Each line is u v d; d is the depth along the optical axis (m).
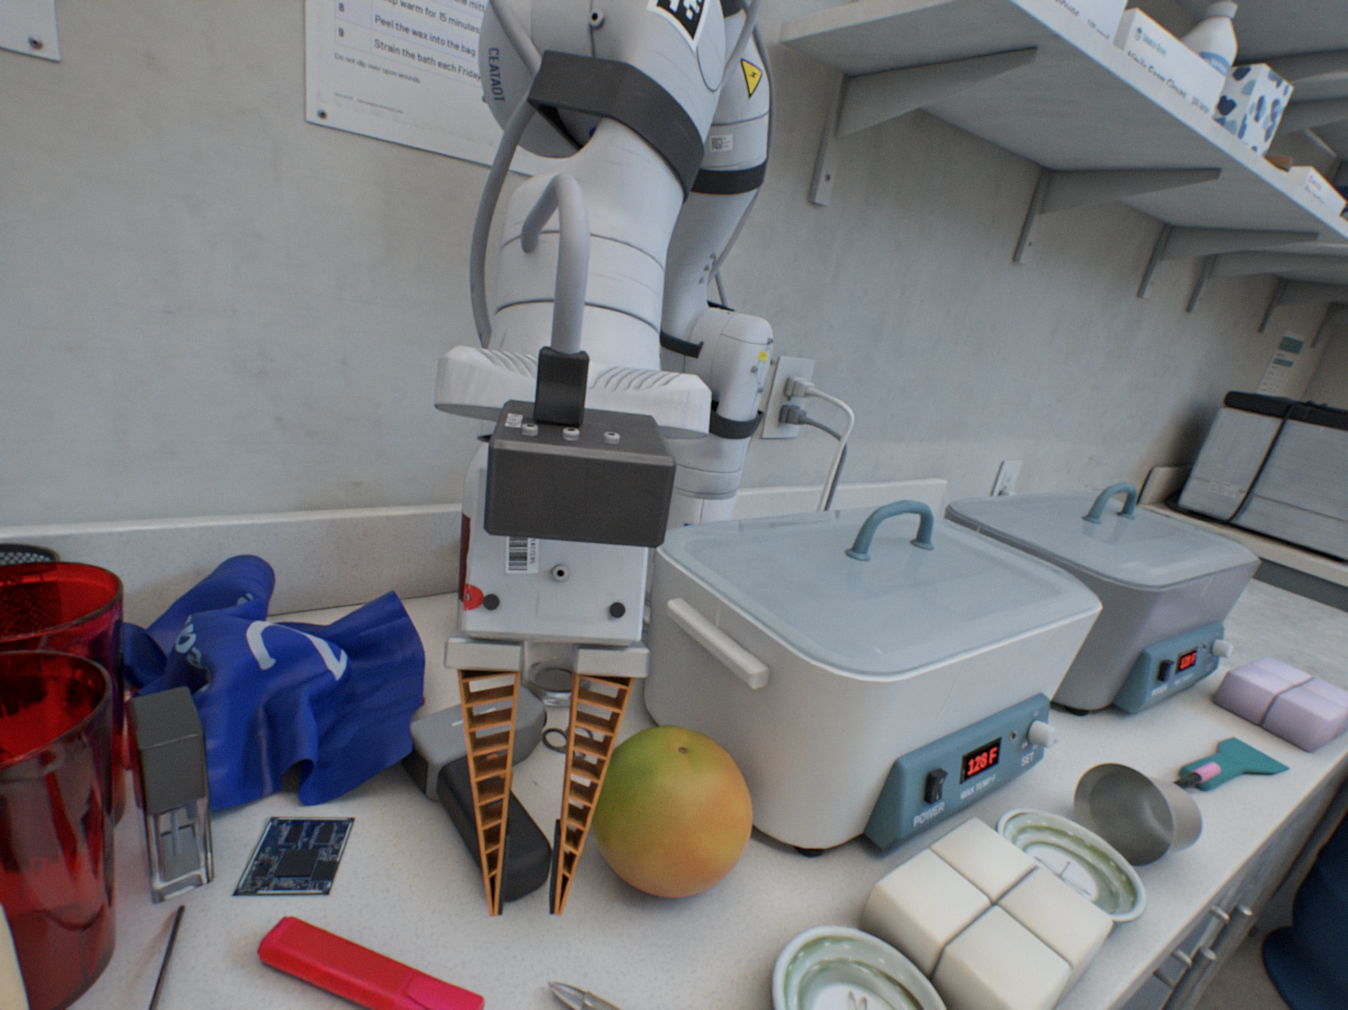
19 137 0.461
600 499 0.153
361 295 0.611
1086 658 0.685
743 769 0.479
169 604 0.591
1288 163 1.025
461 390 0.209
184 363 0.557
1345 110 1.335
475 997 0.336
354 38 0.539
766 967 0.393
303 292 0.585
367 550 0.671
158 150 0.501
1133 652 0.688
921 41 0.659
